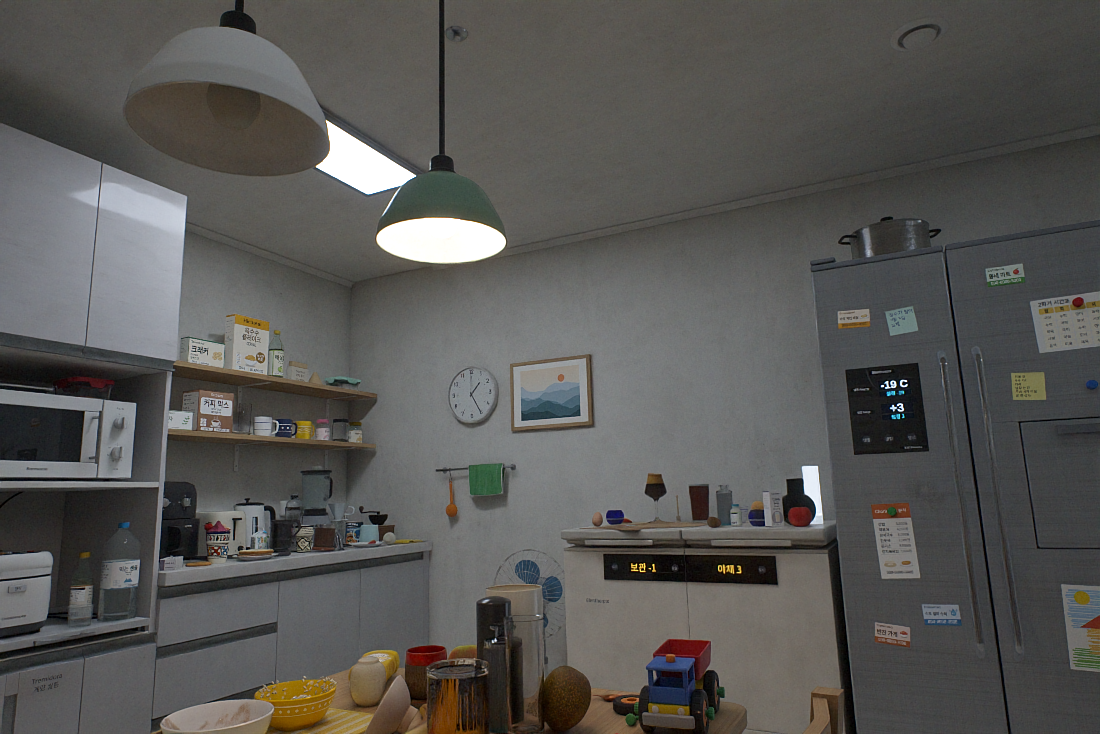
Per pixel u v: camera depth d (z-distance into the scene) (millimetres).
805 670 2178
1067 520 1854
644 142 2604
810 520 2327
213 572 2503
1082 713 1785
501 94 2266
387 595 3325
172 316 2490
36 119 2333
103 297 2279
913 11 1926
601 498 3260
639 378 3262
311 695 1135
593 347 3394
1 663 1923
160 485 2404
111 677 2175
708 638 2324
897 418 2073
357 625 3130
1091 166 2580
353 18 1889
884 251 2416
